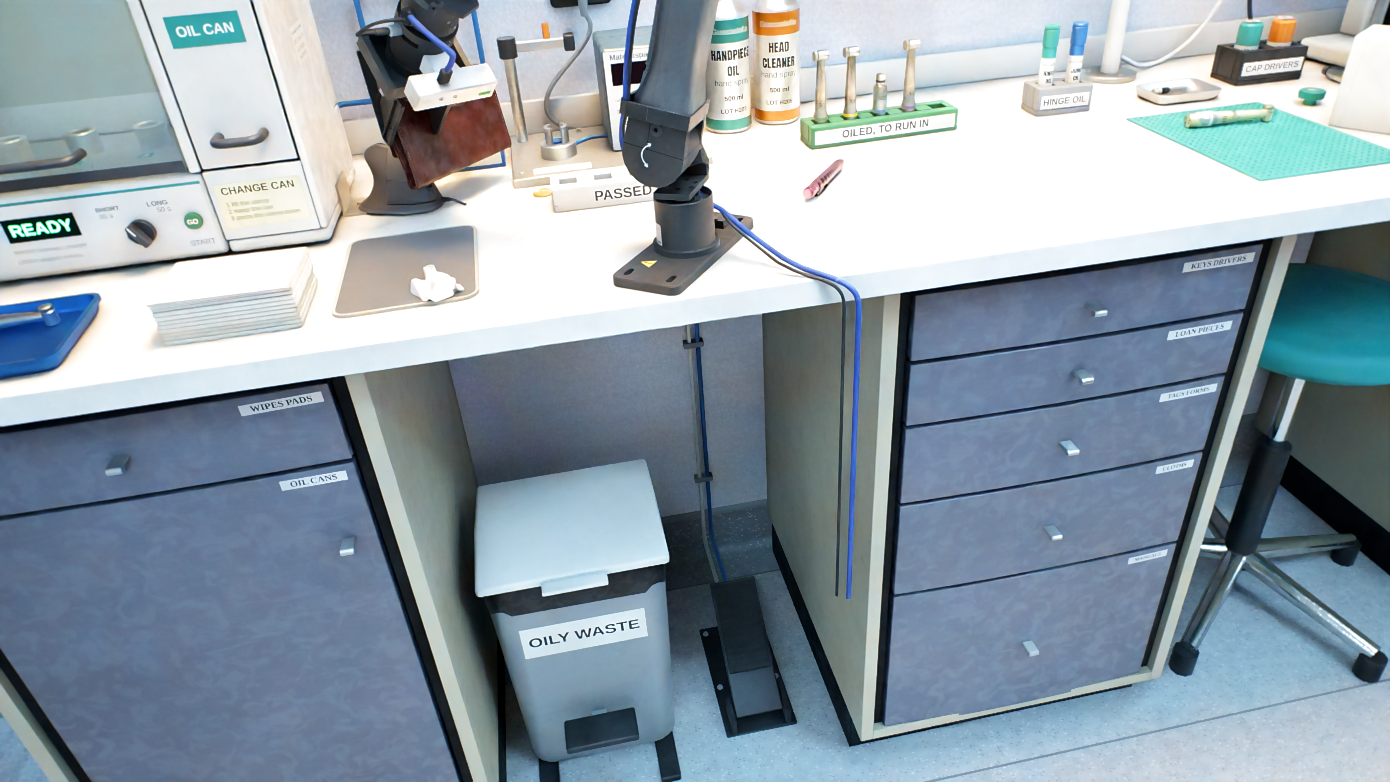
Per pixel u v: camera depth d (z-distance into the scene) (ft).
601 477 4.637
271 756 3.827
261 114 3.134
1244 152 3.620
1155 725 4.837
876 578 3.977
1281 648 5.208
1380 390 5.474
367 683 3.728
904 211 3.350
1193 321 3.578
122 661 3.426
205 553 3.244
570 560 4.147
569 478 4.654
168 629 3.386
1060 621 4.372
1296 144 3.660
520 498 4.523
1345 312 4.475
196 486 3.125
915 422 3.578
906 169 3.724
